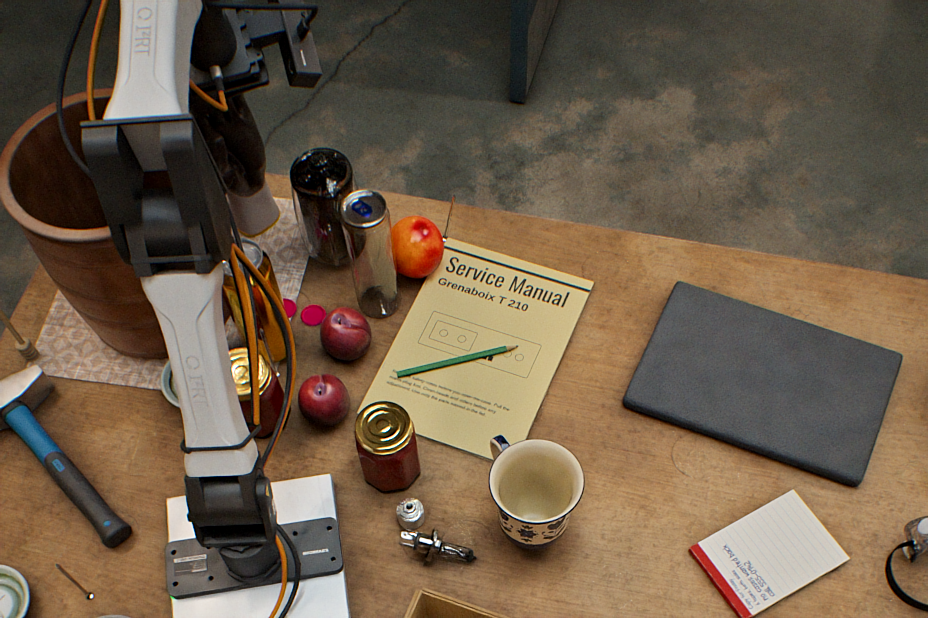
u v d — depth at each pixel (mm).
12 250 2304
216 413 891
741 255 1233
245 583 1044
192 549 1062
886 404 1122
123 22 769
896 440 1124
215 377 871
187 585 1045
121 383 1178
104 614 1064
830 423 1111
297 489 1099
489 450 1125
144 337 1132
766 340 1158
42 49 2569
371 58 2524
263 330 1118
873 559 1066
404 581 1070
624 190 2328
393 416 1042
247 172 1185
